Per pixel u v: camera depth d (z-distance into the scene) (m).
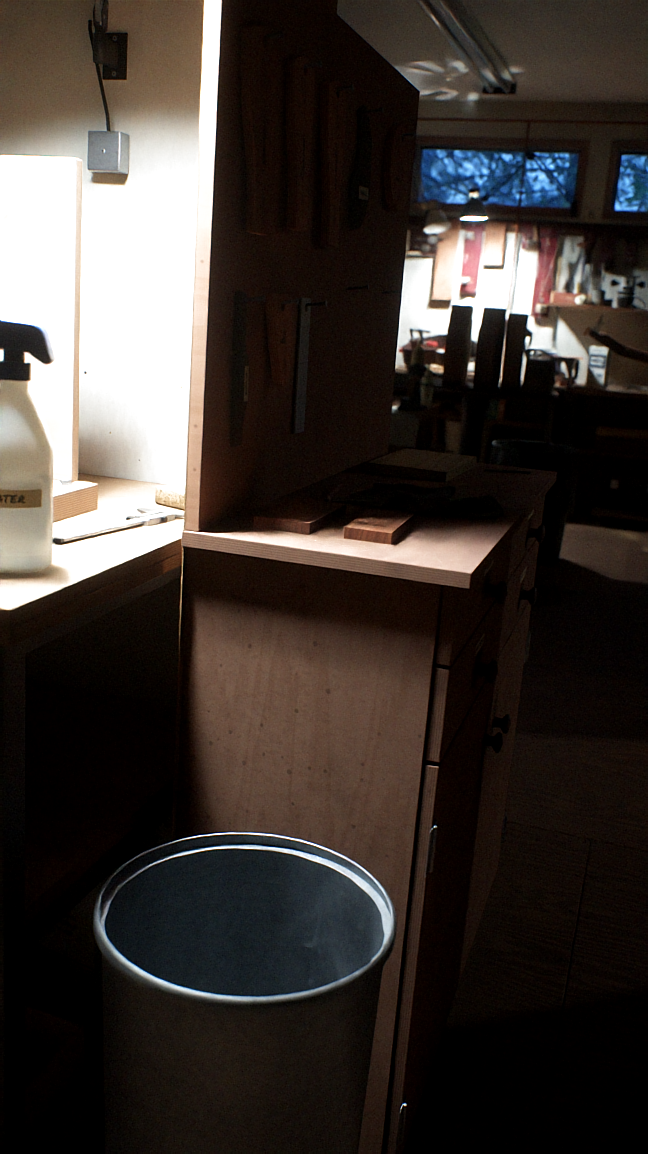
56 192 1.338
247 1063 0.997
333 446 1.724
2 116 1.635
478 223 6.836
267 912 1.285
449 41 5.023
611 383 6.827
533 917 2.140
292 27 1.303
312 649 1.252
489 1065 1.708
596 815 2.606
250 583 1.259
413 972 1.306
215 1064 0.996
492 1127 1.577
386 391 1.998
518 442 5.477
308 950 1.274
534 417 6.457
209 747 1.326
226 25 1.129
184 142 1.552
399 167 1.803
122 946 1.185
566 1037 1.788
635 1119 1.614
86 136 1.599
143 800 1.397
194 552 1.273
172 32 1.523
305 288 1.486
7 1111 1.152
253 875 1.274
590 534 6.091
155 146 1.568
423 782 1.246
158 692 1.772
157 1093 1.030
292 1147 1.041
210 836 1.263
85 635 1.793
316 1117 1.047
